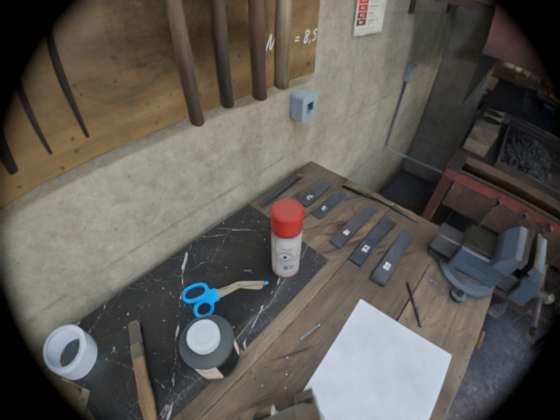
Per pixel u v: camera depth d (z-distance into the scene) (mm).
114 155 425
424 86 1683
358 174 1491
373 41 887
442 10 1276
